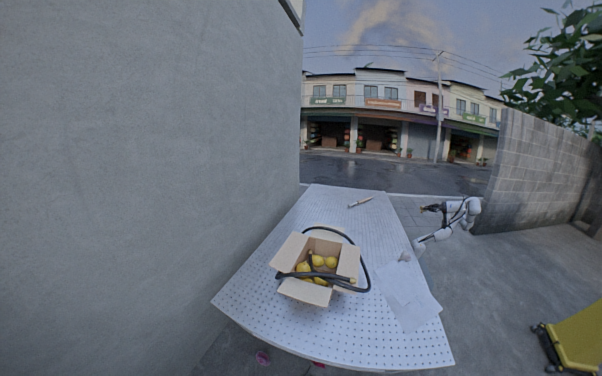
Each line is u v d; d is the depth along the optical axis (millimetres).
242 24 525
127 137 199
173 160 372
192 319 288
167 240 316
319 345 198
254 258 541
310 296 277
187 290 331
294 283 328
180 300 280
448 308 459
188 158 440
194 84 403
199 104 454
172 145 363
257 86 822
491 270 550
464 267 746
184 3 208
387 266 493
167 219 334
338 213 1010
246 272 451
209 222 543
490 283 445
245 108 756
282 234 751
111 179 156
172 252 324
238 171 764
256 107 858
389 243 650
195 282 386
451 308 448
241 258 752
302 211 1029
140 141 242
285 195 1456
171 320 199
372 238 712
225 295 319
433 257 1023
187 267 372
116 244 138
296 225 851
